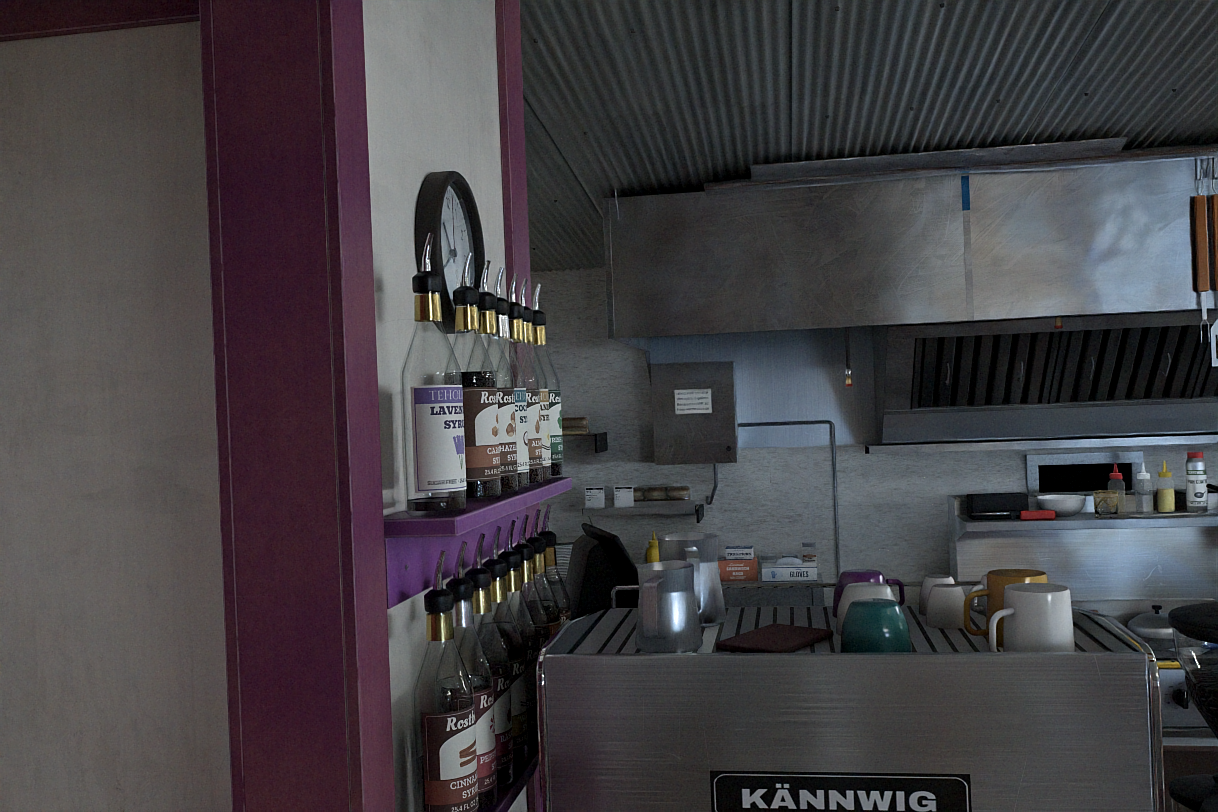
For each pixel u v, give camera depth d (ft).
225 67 3.882
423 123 4.933
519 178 6.471
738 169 11.283
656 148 10.610
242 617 3.890
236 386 3.886
